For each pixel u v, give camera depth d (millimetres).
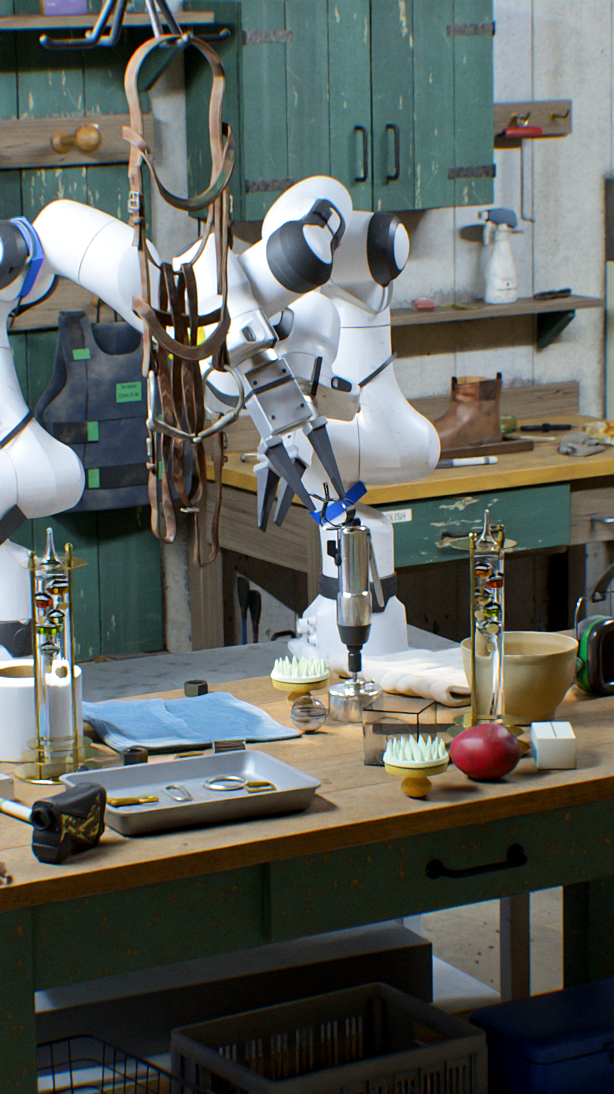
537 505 6110
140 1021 4717
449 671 4552
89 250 4538
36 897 3646
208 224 3893
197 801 3952
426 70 6190
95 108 6070
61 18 5726
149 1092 4546
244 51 5975
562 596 6799
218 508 3941
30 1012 3717
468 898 4008
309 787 3895
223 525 6227
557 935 5988
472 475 6009
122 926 3775
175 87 6173
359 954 4873
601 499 6213
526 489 6091
